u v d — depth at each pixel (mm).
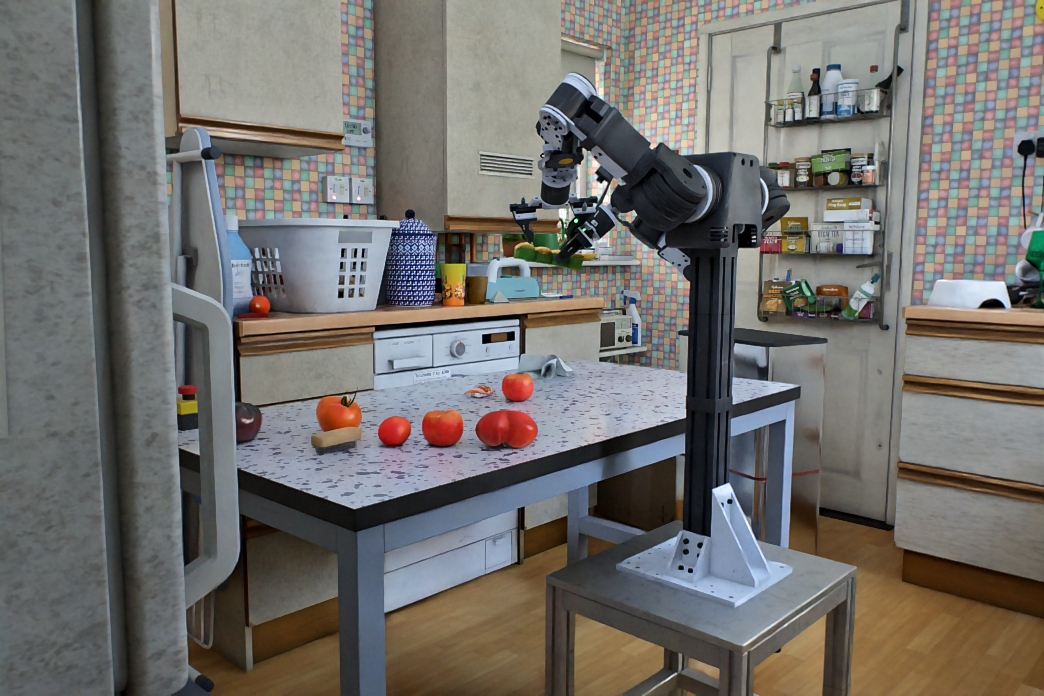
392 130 2891
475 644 2295
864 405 3318
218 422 694
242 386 2039
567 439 1565
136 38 594
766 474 2442
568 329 2919
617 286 4067
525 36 2928
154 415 626
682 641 1368
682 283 3837
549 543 3013
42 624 582
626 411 1834
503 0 2837
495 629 2386
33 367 564
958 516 2563
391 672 2142
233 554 714
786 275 3490
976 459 2515
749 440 2464
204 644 2127
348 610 1194
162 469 634
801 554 1673
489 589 2664
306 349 2152
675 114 3788
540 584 2705
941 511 2596
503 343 2709
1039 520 2414
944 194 3048
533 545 2950
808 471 2527
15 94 542
